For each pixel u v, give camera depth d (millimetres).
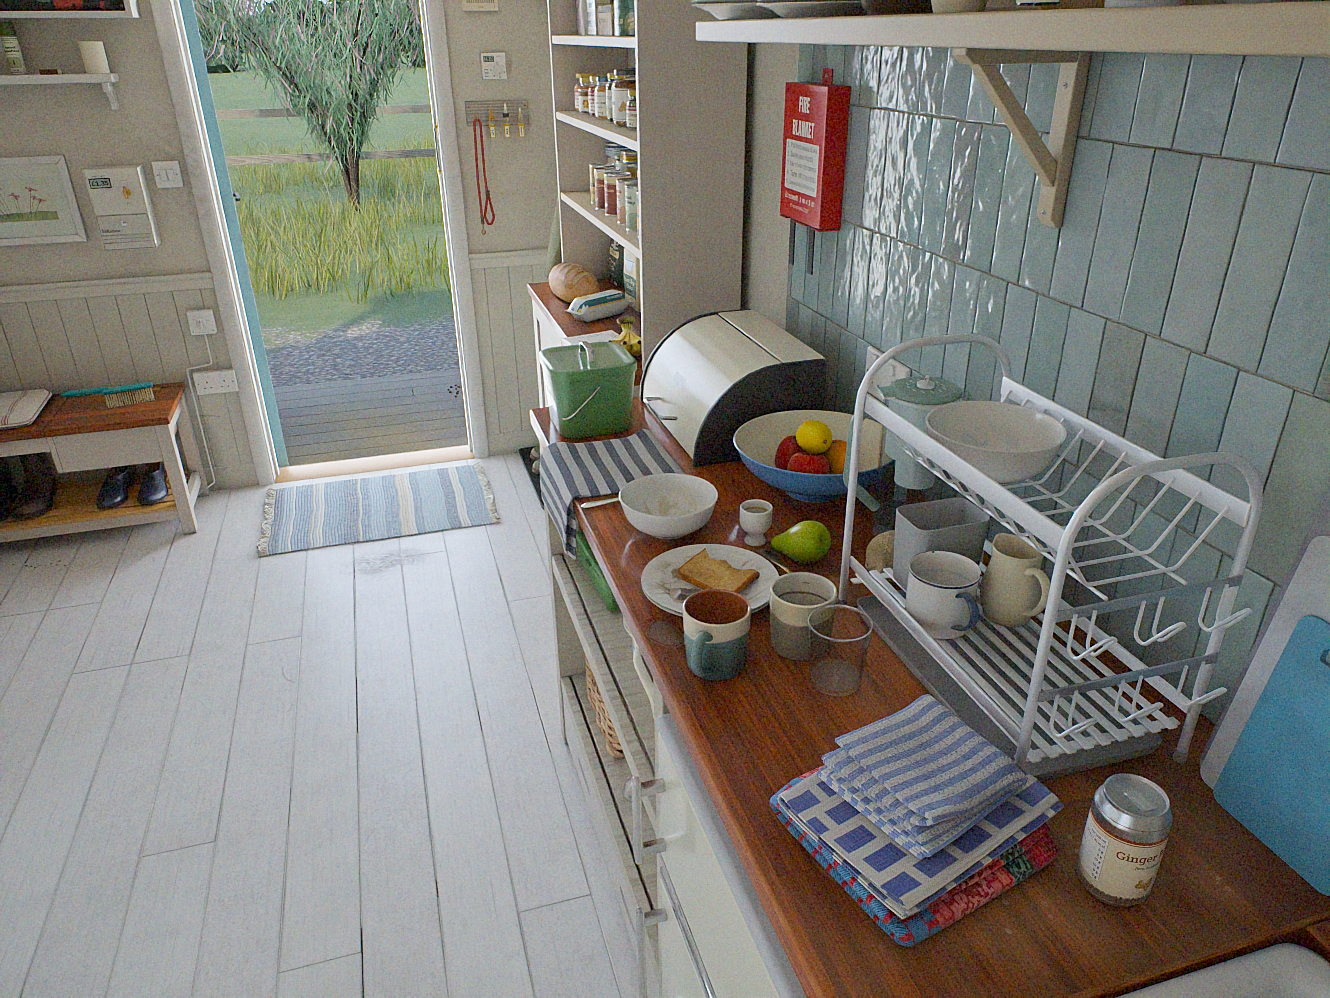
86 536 3438
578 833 2149
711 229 2216
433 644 2816
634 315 2786
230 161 9445
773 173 2092
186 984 1816
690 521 1466
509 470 3927
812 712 1133
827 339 1938
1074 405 1258
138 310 3419
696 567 1389
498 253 3691
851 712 1133
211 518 3558
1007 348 1378
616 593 1403
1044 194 1228
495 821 2184
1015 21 948
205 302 3473
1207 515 1072
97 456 3248
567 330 2653
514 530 3455
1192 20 751
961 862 856
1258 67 936
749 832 965
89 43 2976
